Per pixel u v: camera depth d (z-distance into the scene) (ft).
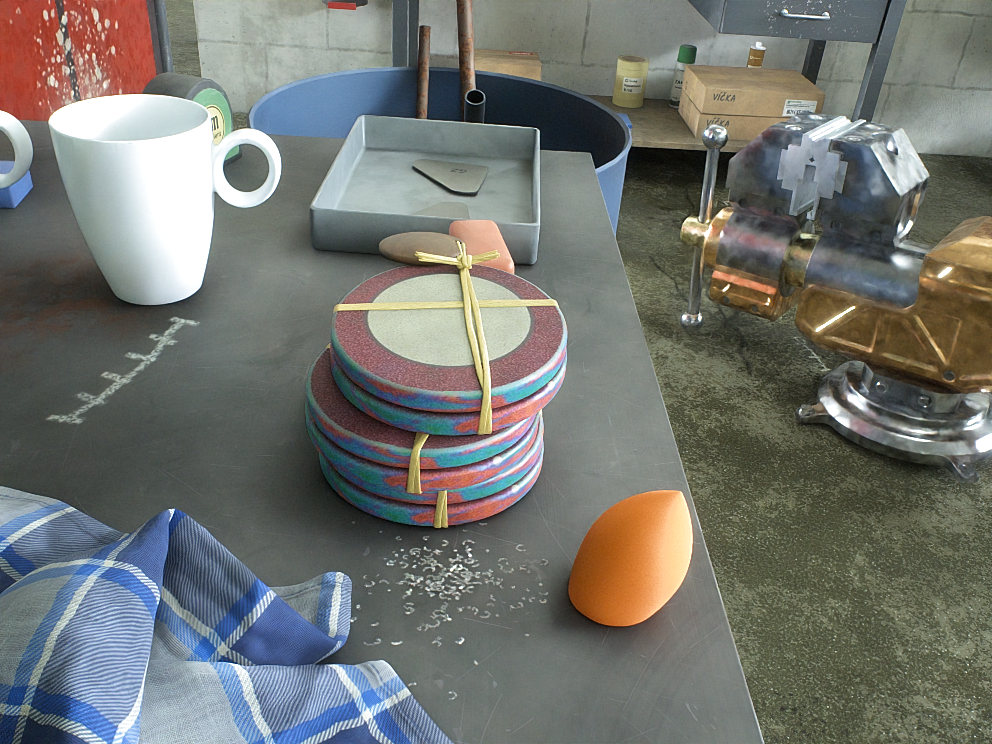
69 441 1.369
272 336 1.658
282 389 1.519
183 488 1.297
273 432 1.419
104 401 1.459
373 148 2.493
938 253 5.309
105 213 1.566
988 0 10.272
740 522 5.263
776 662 4.421
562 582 1.191
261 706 0.943
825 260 5.916
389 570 1.189
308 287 1.824
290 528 1.243
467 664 1.071
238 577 0.983
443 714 1.011
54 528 1.188
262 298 1.774
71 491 1.276
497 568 1.205
